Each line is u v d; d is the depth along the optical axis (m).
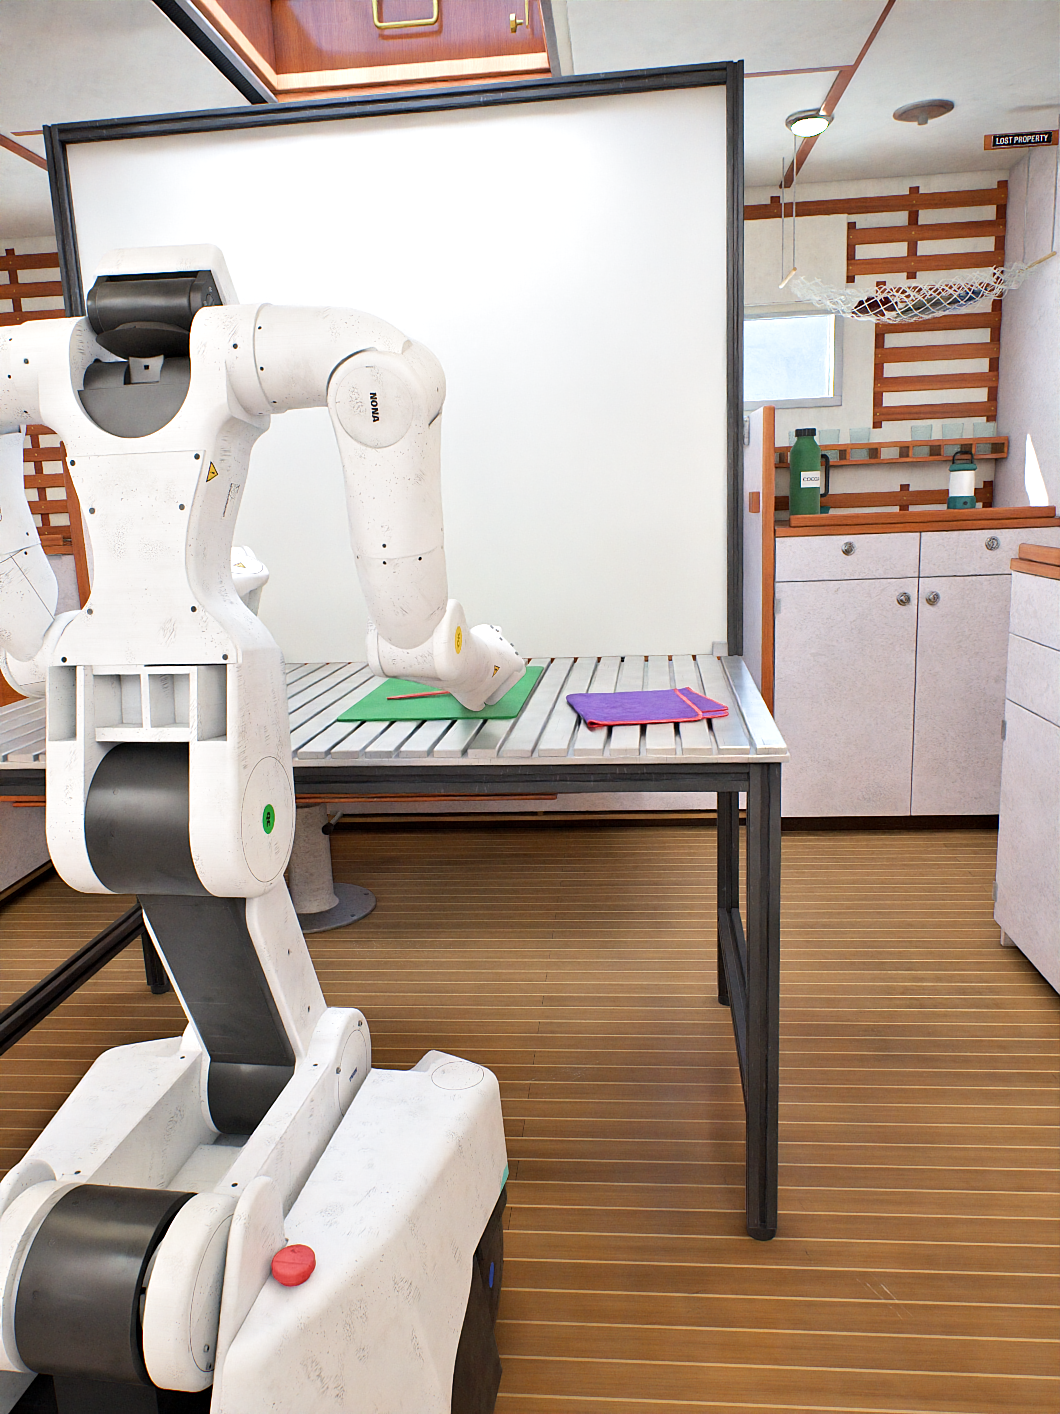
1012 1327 1.357
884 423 3.616
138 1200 0.956
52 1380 1.044
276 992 1.165
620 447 2.064
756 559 3.257
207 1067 1.248
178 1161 1.200
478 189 1.998
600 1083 1.954
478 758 1.422
